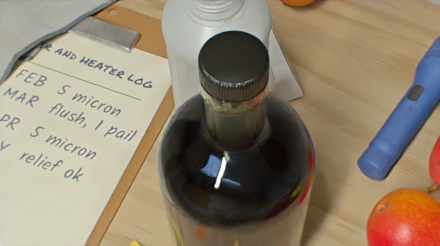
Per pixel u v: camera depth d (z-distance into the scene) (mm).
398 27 788
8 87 754
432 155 673
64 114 737
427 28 786
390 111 735
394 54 770
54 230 674
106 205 687
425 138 719
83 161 709
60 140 721
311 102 742
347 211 681
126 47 767
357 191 691
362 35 784
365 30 787
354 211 681
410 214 601
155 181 701
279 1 809
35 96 748
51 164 708
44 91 751
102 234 672
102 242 671
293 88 716
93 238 670
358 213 680
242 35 436
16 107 742
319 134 723
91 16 790
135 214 685
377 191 691
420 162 705
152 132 725
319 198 689
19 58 766
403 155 710
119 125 729
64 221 678
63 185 697
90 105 741
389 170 685
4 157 713
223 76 422
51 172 704
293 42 781
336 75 758
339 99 743
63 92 750
